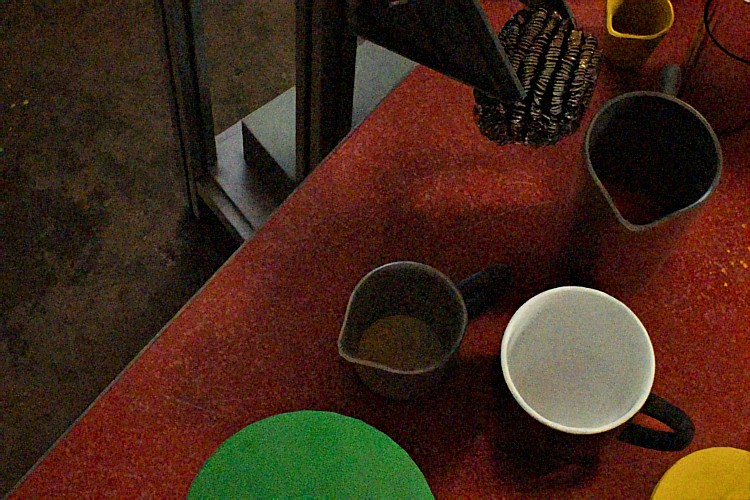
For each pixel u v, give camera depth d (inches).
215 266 74.41
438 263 35.04
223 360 33.58
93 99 78.60
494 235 35.47
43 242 74.47
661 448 31.83
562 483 32.67
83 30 80.64
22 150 76.90
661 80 32.46
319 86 47.39
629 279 33.65
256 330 33.97
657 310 34.79
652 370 30.30
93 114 78.16
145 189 76.23
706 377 34.05
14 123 77.64
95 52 80.01
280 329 34.02
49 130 77.56
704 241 35.73
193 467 32.36
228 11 81.74
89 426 32.65
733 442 33.33
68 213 75.32
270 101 72.74
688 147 32.30
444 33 29.67
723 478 29.36
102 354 71.85
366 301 32.70
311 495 25.76
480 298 33.63
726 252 35.62
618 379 32.70
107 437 32.56
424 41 30.08
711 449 29.68
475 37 29.30
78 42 80.26
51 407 70.41
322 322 34.16
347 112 50.33
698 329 34.62
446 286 32.08
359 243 35.16
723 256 35.56
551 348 33.57
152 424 32.77
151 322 72.79
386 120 36.80
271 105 67.46
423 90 37.27
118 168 76.72
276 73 79.99
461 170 36.25
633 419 33.47
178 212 75.71
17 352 71.62
